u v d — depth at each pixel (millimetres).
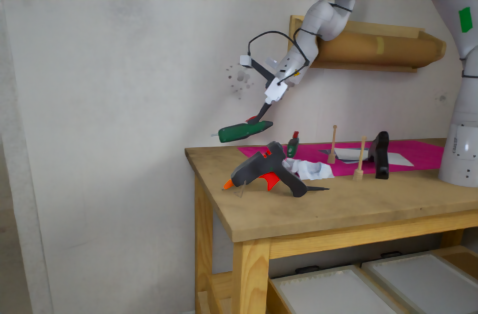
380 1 1048
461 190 679
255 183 677
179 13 870
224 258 1151
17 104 802
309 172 730
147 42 866
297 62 776
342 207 568
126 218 992
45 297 970
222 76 957
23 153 838
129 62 866
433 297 1059
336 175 749
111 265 1022
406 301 1020
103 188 943
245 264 533
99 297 1041
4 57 765
